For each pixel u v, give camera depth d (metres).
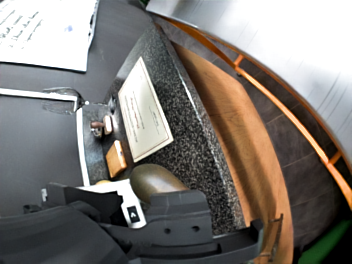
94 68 0.729
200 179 0.157
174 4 0.239
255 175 0.242
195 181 0.163
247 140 0.312
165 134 0.217
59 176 0.354
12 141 0.285
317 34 0.061
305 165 0.448
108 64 0.819
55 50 0.585
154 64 0.259
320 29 0.056
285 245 0.164
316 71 0.068
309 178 0.396
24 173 0.267
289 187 0.494
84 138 0.484
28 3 0.554
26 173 0.273
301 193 0.406
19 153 0.288
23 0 0.524
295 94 0.101
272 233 0.161
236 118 0.336
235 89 0.535
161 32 0.272
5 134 0.273
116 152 0.339
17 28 0.441
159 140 0.227
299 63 0.083
